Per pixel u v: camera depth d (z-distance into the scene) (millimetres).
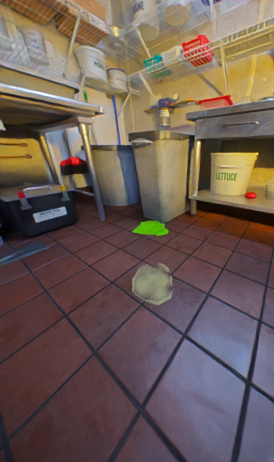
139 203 1536
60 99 698
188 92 1374
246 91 1140
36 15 1082
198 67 1264
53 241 877
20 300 526
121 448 262
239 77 1138
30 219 865
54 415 295
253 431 278
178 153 989
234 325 448
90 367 361
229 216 1218
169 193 1032
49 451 259
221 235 938
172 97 1470
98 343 407
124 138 1991
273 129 710
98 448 262
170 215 1121
